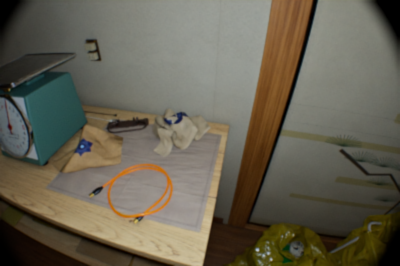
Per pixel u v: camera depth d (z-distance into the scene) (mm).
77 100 655
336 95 624
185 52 630
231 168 899
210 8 535
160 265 825
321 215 1008
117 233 409
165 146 619
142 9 576
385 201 842
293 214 1054
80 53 720
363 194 850
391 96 569
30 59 567
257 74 617
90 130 590
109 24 627
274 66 590
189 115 776
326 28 518
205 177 536
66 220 425
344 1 461
